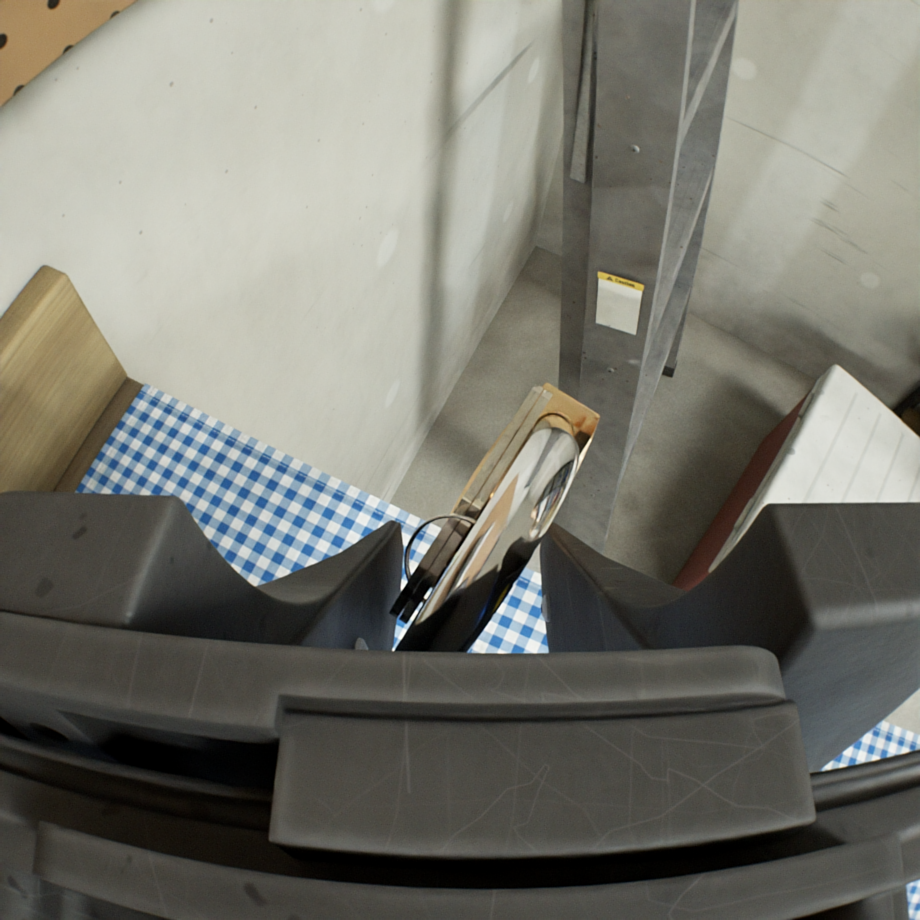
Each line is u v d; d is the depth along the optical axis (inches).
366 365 30.61
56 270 9.38
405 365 37.05
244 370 19.50
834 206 41.22
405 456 47.83
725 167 43.47
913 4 24.32
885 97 31.34
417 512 49.42
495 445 5.57
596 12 16.25
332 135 17.37
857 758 10.64
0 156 7.38
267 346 20.27
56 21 6.08
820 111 35.19
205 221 13.98
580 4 16.21
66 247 10.04
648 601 3.37
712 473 52.73
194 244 14.03
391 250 26.66
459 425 52.43
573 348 30.76
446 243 33.53
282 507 11.75
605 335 27.10
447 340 44.09
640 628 3.03
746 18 31.92
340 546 11.57
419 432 48.79
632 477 51.96
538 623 11.34
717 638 2.10
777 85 35.25
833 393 41.26
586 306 26.17
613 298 25.01
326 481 12.01
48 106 7.75
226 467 11.94
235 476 11.89
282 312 20.17
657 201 20.29
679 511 51.18
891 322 47.10
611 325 26.43
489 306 52.59
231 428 12.25
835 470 38.92
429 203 28.13
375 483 42.68
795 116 36.63
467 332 49.08
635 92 17.09
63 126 8.35
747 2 30.82
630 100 17.42
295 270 19.63
